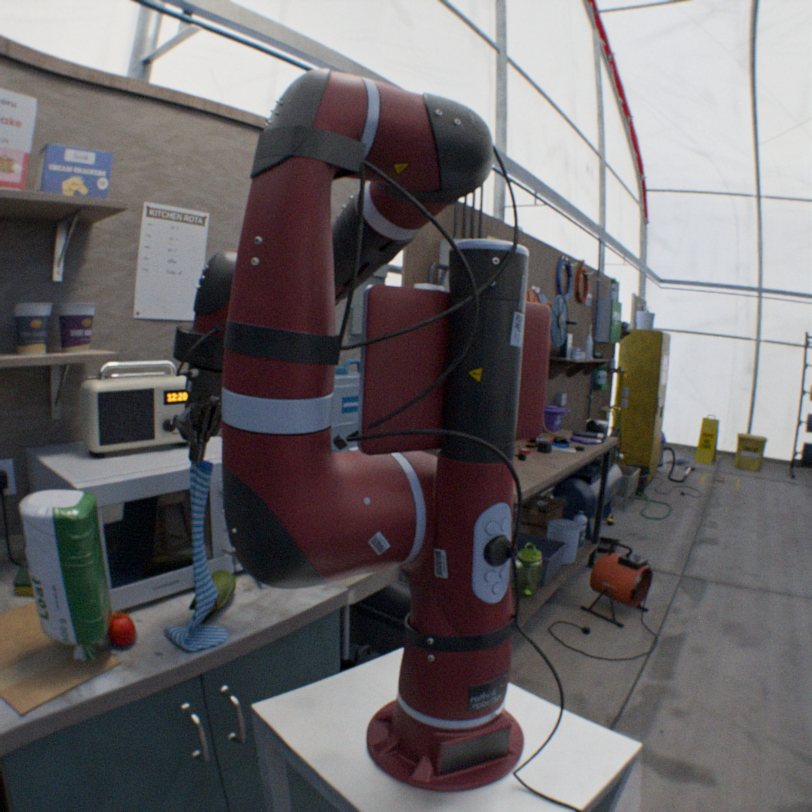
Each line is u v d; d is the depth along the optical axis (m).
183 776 0.811
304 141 0.423
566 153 4.613
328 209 0.458
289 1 1.869
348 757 0.591
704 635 2.464
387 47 2.431
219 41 1.660
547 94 4.161
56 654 0.717
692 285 6.984
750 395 6.908
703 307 7.217
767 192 6.250
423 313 0.530
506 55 3.306
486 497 0.543
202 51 1.617
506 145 3.418
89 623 0.686
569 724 0.659
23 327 0.909
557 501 3.463
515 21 3.564
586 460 2.782
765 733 1.606
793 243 6.227
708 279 7.116
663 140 6.667
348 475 0.541
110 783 0.680
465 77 3.065
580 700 2.025
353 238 0.659
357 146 0.448
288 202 0.432
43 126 0.941
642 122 6.565
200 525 0.909
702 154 6.503
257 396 0.464
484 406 0.531
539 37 3.965
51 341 1.077
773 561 3.355
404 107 0.461
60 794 0.609
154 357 1.325
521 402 0.627
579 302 4.101
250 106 1.862
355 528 0.525
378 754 0.588
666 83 5.777
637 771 1.529
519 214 3.885
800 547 3.570
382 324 0.508
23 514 0.641
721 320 7.072
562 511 3.491
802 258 6.175
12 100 0.778
